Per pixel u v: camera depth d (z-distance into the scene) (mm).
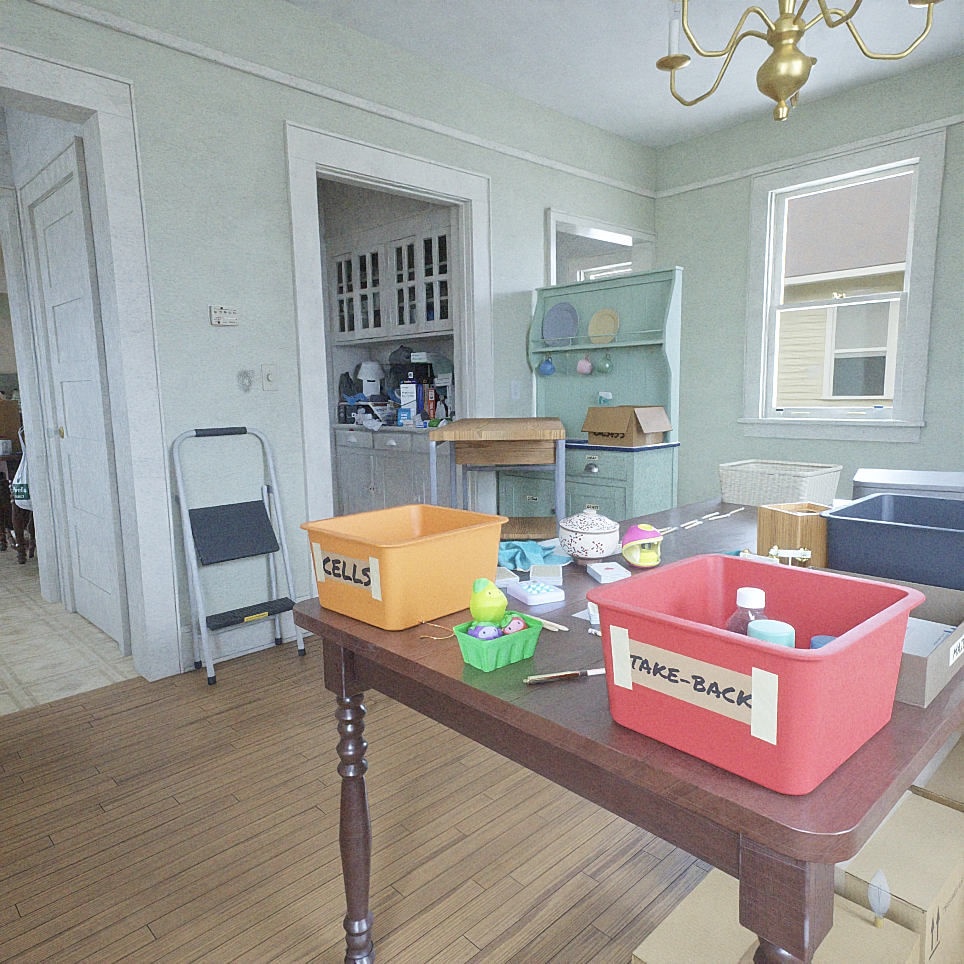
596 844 1773
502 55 3489
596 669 940
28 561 4884
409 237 4223
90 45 2521
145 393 2709
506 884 1640
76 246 3081
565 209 4324
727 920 1181
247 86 2909
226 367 2937
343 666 1246
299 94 3067
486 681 928
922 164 3804
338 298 4839
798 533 1354
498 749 1001
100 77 2530
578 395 4063
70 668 2978
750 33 1453
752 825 647
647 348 3701
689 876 1659
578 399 4066
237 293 2945
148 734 2390
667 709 745
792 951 688
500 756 2192
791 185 4285
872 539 1196
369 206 4477
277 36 2981
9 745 2350
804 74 1384
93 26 2523
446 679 951
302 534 3248
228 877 1688
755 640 651
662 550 1634
